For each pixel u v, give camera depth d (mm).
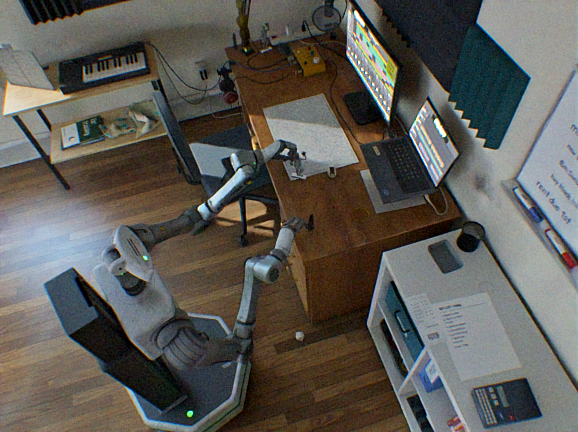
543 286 1495
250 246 2714
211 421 1965
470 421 1400
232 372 2039
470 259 1723
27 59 2382
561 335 1468
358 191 1971
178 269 2654
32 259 2755
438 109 1861
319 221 1895
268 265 1637
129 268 1266
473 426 1391
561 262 1281
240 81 2443
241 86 2419
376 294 2034
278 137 2180
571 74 1121
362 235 1843
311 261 1802
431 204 1761
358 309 2445
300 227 1704
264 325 2426
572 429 1538
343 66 2463
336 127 2195
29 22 2513
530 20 1225
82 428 2177
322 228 1874
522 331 1551
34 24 2490
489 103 1441
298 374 2267
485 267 1700
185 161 2093
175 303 1468
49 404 2251
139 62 2545
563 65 1158
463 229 1801
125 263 1268
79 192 3038
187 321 1419
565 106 1175
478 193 1739
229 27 2908
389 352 2245
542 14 1177
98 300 1408
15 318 2534
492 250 1751
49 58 2715
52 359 2385
